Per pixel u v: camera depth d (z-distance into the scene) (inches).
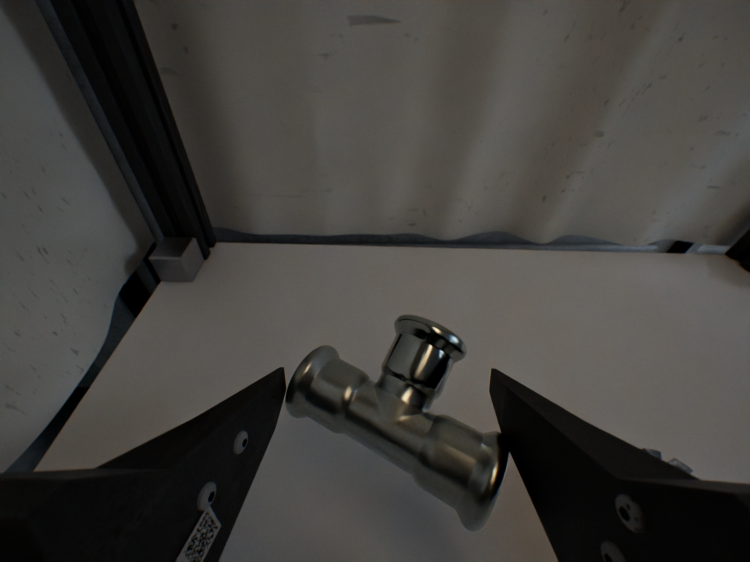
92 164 9.11
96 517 2.04
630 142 11.36
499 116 10.17
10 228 6.44
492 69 9.16
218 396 7.78
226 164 10.93
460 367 8.77
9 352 6.27
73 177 8.45
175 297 10.07
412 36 8.78
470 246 20.90
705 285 12.01
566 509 3.06
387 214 12.64
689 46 9.44
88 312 8.31
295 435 7.22
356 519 6.14
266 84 9.30
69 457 6.64
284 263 11.58
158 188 9.71
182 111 10.02
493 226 13.75
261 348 8.86
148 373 8.12
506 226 13.77
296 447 7.03
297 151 10.62
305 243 20.07
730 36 9.20
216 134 10.28
